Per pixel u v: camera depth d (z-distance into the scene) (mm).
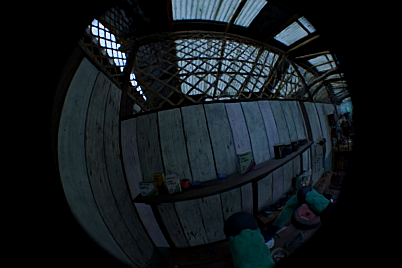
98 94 377
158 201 394
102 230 152
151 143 635
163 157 628
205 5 570
